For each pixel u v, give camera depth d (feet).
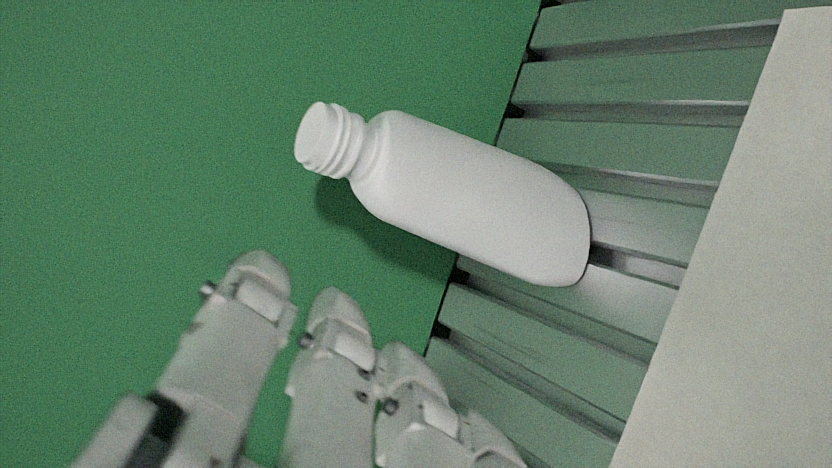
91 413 0.815
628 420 0.741
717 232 0.711
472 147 0.761
